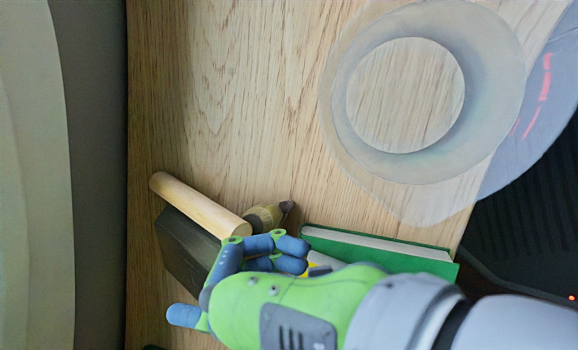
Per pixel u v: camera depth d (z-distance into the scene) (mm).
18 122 251
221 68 322
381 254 308
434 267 301
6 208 238
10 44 241
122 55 347
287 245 236
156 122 353
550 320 94
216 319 169
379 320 114
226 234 265
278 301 151
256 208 294
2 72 239
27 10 247
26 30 247
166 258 387
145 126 357
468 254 790
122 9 335
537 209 730
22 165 260
